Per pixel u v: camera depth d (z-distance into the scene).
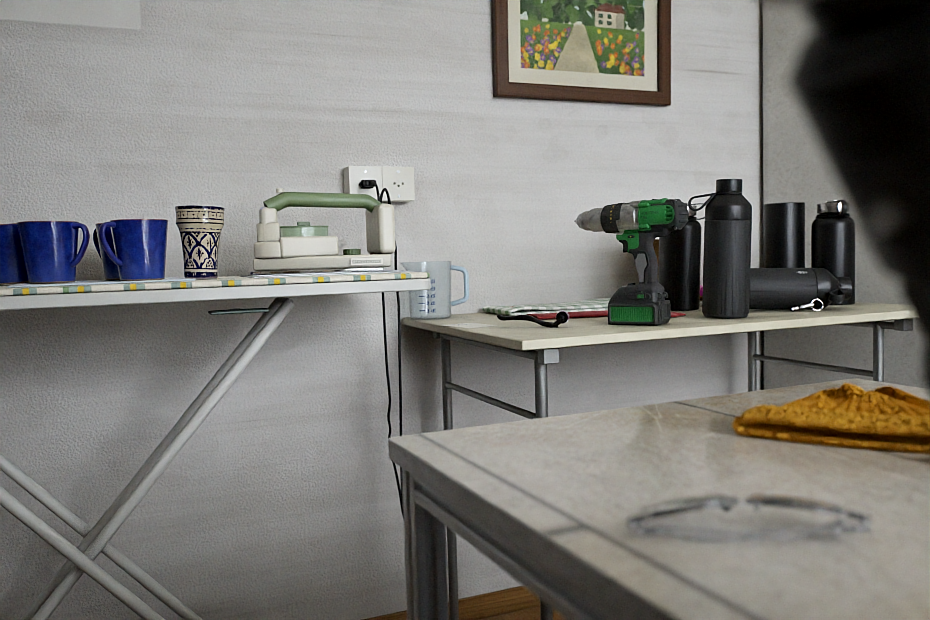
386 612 1.842
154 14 1.581
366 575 1.818
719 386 2.190
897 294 1.823
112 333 1.582
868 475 0.614
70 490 1.567
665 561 0.457
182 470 1.648
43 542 1.554
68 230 1.268
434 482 0.679
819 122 0.224
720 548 0.474
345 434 1.781
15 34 1.490
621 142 2.024
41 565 1.554
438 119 1.828
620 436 0.767
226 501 1.686
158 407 1.623
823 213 1.794
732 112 2.158
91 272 1.562
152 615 1.295
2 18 1.480
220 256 1.655
